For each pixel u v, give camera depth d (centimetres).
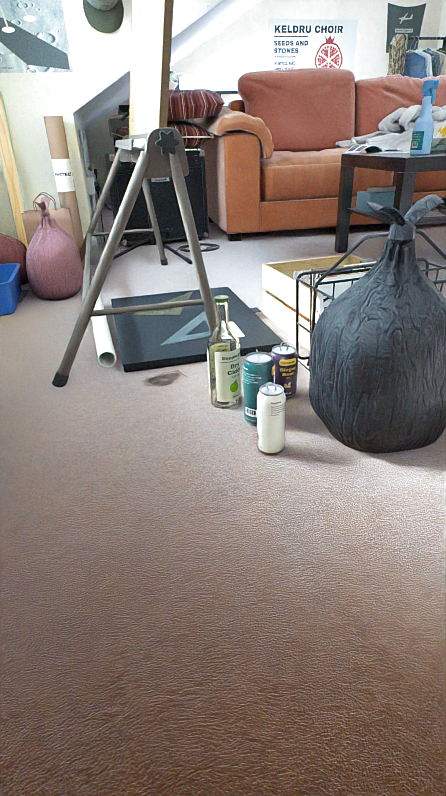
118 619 61.3
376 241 265.9
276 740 48.4
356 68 534.2
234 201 263.5
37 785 45.7
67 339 149.5
